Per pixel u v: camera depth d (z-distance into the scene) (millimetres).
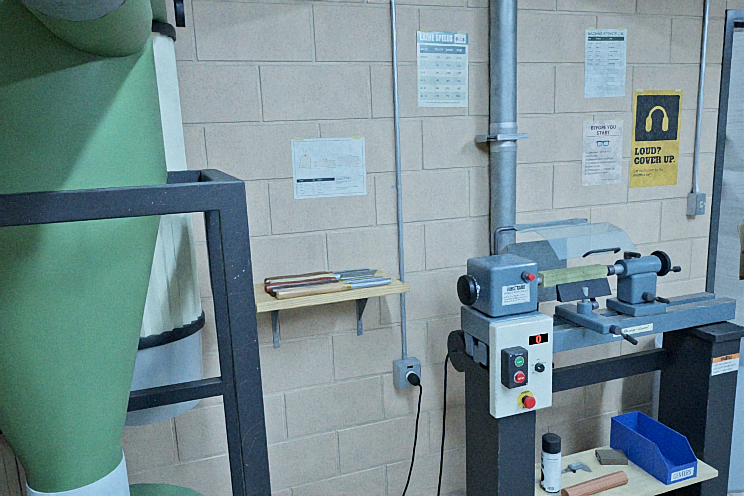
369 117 2051
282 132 1953
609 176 2442
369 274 2032
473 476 1916
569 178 2378
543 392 1718
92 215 715
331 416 2197
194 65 1826
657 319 1916
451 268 2267
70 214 706
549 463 1881
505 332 1635
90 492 1024
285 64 1923
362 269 2067
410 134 2110
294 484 2198
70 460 992
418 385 2122
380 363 2229
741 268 3691
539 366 1676
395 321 2220
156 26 1408
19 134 773
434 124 2135
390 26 2016
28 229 808
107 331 953
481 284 1716
